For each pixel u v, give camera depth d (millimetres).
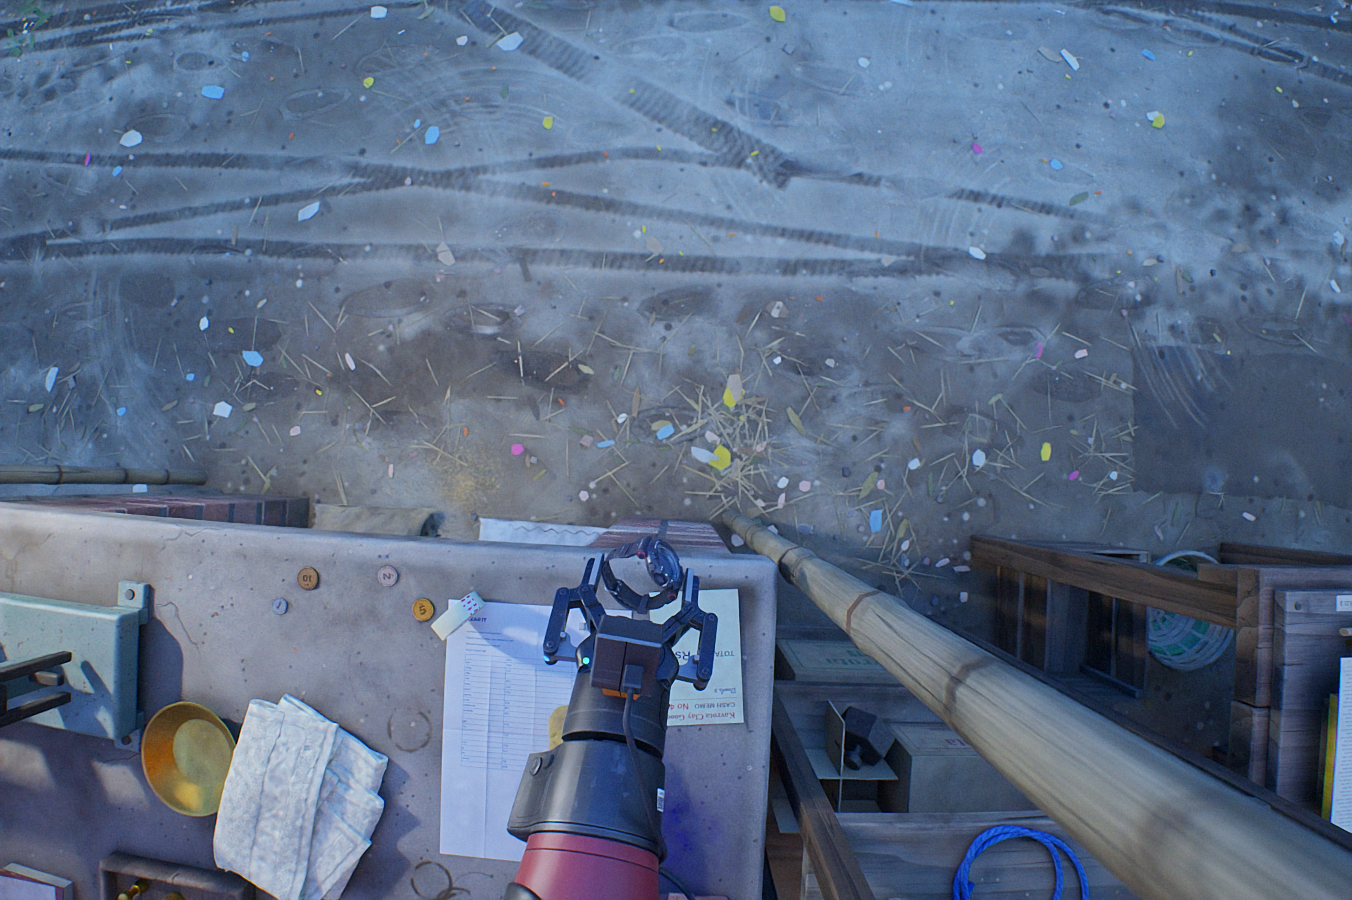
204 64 1469
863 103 1455
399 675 520
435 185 1433
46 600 501
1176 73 1471
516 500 1369
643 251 1419
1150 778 127
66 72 1472
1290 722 559
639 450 1380
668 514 1367
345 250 1419
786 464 1376
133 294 1411
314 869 485
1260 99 1467
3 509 534
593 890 237
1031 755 162
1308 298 1417
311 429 1382
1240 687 601
